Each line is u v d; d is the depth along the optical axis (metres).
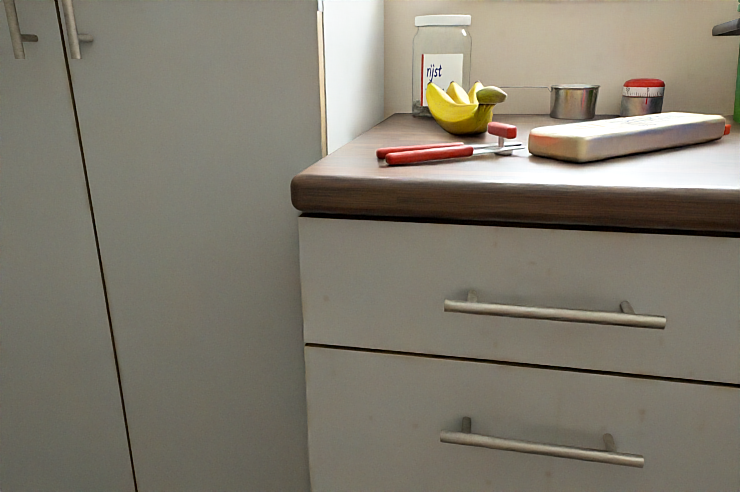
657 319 0.508
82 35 0.733
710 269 0.521
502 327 0.579
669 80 1.005
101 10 0.738
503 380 0.597
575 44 1.018
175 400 0.907
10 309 0.919
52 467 1.007
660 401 0.569
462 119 0.768
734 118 0.896
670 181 0.513
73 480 1.006
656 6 0.976
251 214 0.782
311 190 0.557
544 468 0.618
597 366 0.571
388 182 0.542
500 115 1.039
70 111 0.791
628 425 0.583
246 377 0.866
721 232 0.523
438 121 0.833
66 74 0.775
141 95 0.762
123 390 0.922
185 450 0.934
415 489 0.661
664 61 0.998
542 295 0.560
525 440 0.579
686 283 0.529
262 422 0.885
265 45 0.709
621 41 1.002
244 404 0.882
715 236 0.513
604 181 0.516
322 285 0.606
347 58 0.824
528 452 0.573
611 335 0.558
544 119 0.972
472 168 0.580
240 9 0.702
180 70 0.741
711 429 0.567
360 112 0.923
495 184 0.524
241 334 0.844
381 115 1.099
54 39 0.764
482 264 0.563
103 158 0.803
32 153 0.823
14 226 0.868
